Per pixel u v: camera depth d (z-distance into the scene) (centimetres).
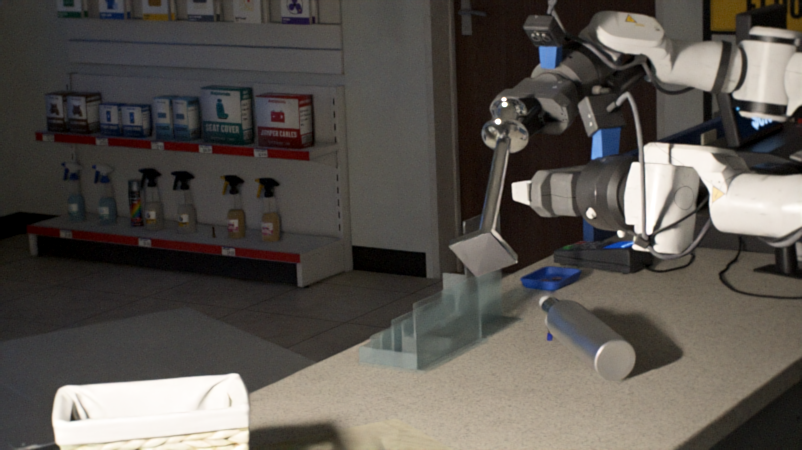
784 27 384.8
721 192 202.4
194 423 226.3
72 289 738.2
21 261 790.0
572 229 713.4
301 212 753.5
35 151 831.2
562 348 298.7
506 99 251.8
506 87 716.4
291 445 257.2
